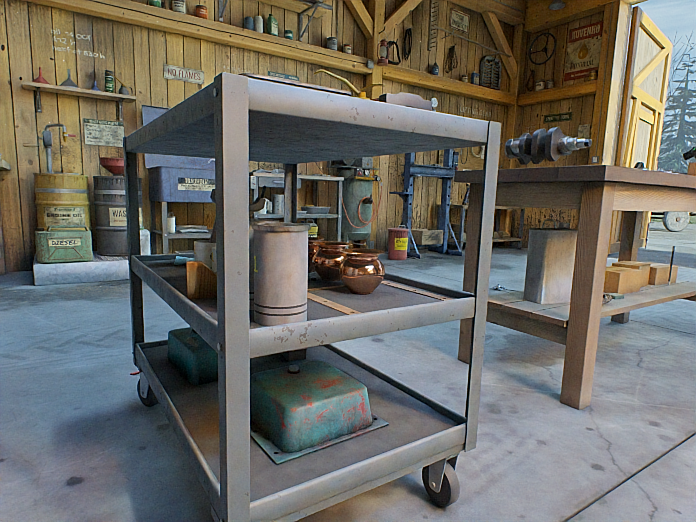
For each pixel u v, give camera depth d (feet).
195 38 13.621
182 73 13.540
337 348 4.665
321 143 3.138
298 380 3.236
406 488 3.494
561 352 6.789
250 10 14.418
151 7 12.463
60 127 12.059
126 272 11.313
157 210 13.712
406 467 2.886
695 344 7.385
